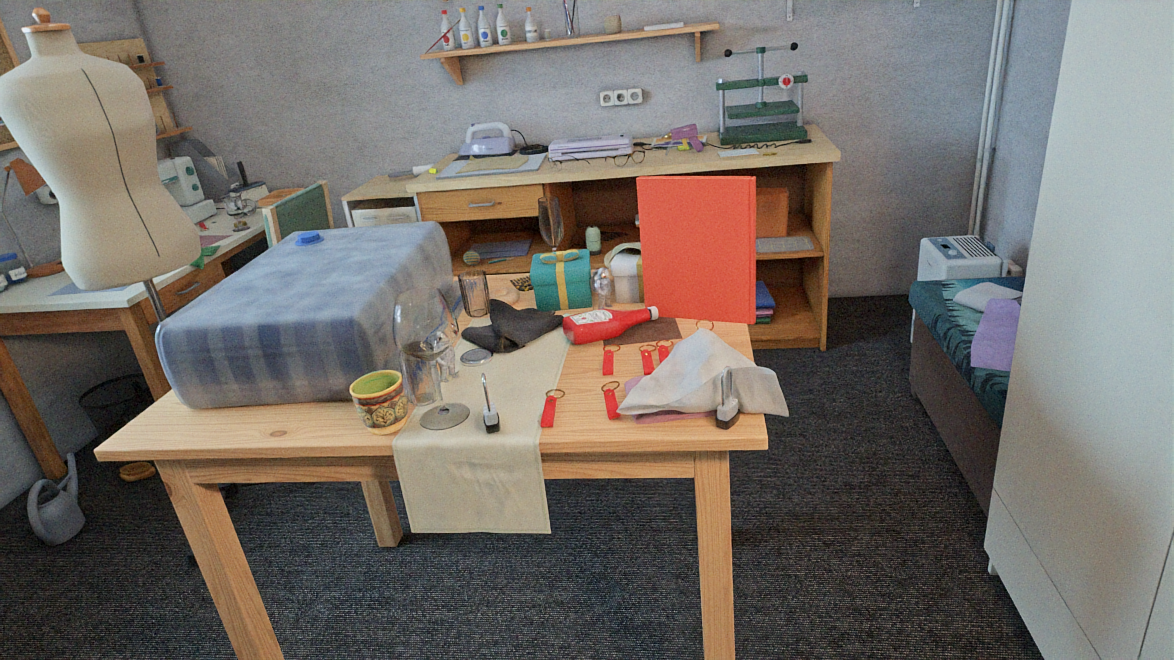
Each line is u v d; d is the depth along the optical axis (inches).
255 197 141.86
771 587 77.20
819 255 117.03
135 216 79.94
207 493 56.11
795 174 133.34
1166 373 44.63
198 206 129.63
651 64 128.96
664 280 60.68
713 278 58.83
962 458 87.59
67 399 117.42
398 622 78.12
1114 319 49.81
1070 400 56.16
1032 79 109.32
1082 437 54.68
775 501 89.67
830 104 128.27
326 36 133.71
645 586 79.10
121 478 109.31
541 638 74.15
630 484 95.65
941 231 135.47
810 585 76.93
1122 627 50.80
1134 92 46.66
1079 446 55.17
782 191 125.93
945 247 108.39
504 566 84.14
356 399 48.00
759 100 121.50
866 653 68.77
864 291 142.20
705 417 47.17
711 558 51.59
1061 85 55.60
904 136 129.10
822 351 123.66
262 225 124.78
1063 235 56.11
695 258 58.72
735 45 126.01
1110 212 49.76
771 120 130.59
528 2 127.05
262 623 62.28
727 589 52.64
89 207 77.41
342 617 79.64
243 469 53.25
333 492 100.93
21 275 105.76
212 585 58.91
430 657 73.46
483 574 83.31
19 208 110.81
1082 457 54.82
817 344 125.01
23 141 73.15
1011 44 115.94
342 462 51.88
